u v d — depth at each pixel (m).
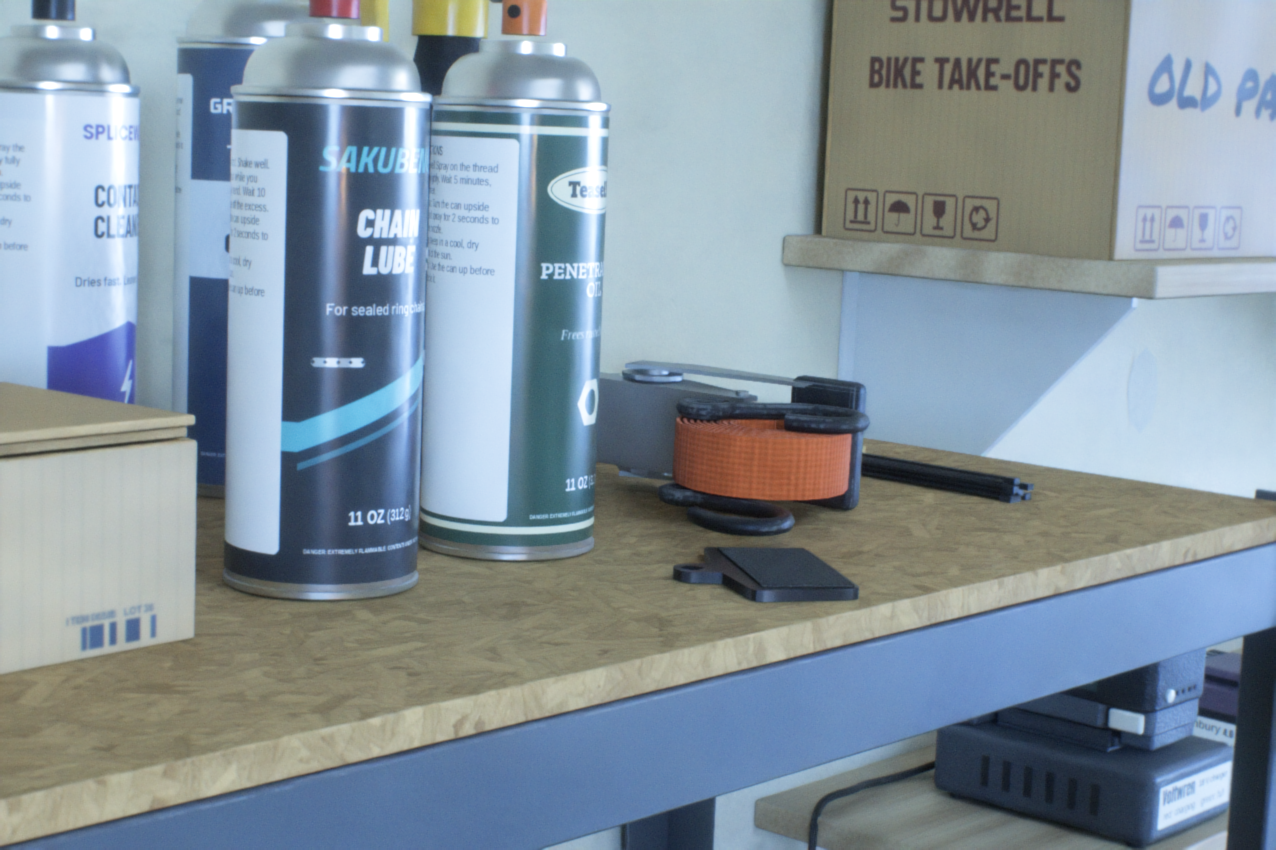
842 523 0.925
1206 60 1.252
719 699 0.703
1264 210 1.321
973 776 1.402
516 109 0.792
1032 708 1.389
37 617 0.628
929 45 1.286
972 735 1.402
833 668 0.747
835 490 0.900
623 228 1.250
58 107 0.827
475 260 0.802
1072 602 0.860
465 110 0.798
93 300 0.844
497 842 0.635
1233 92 1.278
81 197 0.835
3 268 0.835
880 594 0.784
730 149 1.311
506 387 0.805
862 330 1.414
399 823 0.605
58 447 0.634
